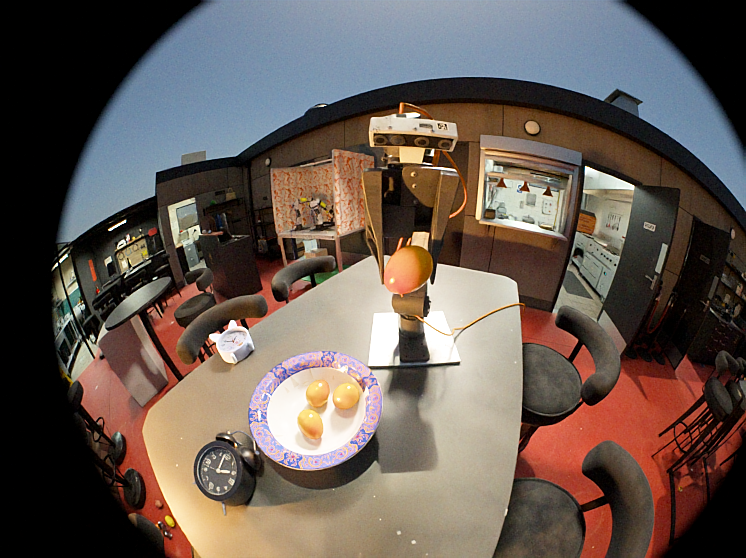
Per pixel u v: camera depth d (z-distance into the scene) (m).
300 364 0.372
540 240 2.214
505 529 0.240
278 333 0.528
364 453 0.274
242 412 0.290
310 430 0.262
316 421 0.277
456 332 0.571
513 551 0.177
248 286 2.634
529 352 0.802
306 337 0.525
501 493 0.203
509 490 0.205
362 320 0.609
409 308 0.446
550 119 1.477
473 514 0.179
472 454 0.273
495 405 0.360
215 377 0.344
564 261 2.180
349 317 0.620
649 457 0.527
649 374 1.261
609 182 2.116
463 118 1.882
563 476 0.761
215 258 2.206
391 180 0.221
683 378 0.951
